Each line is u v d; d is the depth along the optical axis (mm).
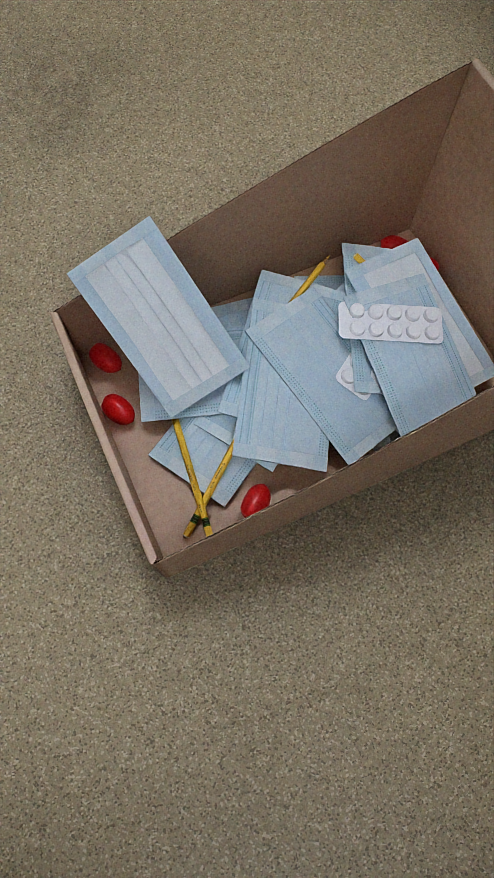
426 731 632
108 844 594
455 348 714
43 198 832
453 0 970
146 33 933
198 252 684
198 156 860
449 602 674
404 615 668
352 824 604
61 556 681
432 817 607
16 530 689
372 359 697
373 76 914
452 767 622
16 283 789
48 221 820
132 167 851
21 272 794
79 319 690
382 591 676
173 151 861
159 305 664
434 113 652
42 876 584
